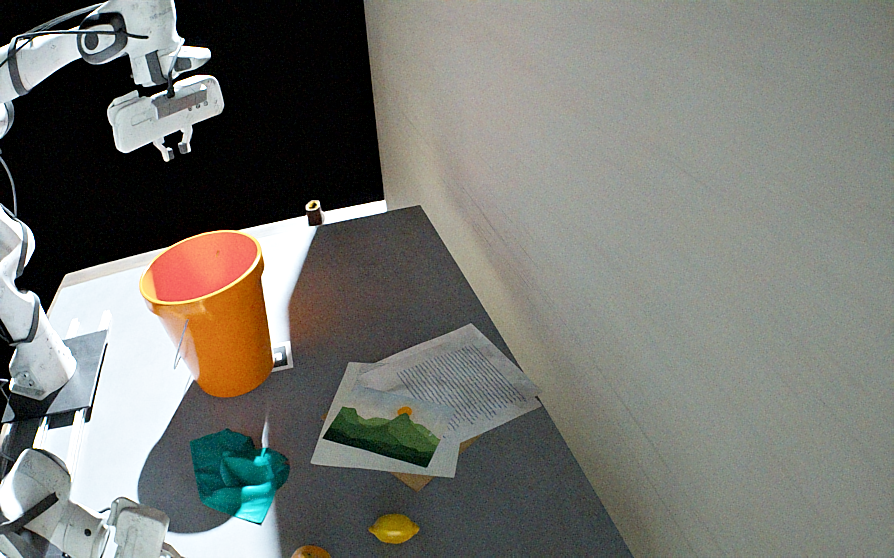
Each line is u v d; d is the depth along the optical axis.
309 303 1.358
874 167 0.321
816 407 0.433
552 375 1.154
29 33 0.636
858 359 0.374
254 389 1.119
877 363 0.351
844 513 0.392
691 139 0.556
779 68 0.395
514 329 1.350
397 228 1.636
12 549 0.468
